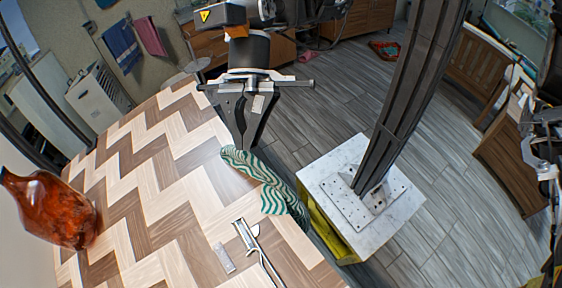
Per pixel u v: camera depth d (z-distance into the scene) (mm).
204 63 1035
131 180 420
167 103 583
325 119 1438
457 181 1035
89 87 911
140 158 459
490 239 754
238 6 165
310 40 1933
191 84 628
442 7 142
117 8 923
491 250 712
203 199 379
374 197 579
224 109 257
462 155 1139
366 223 541
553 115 56
